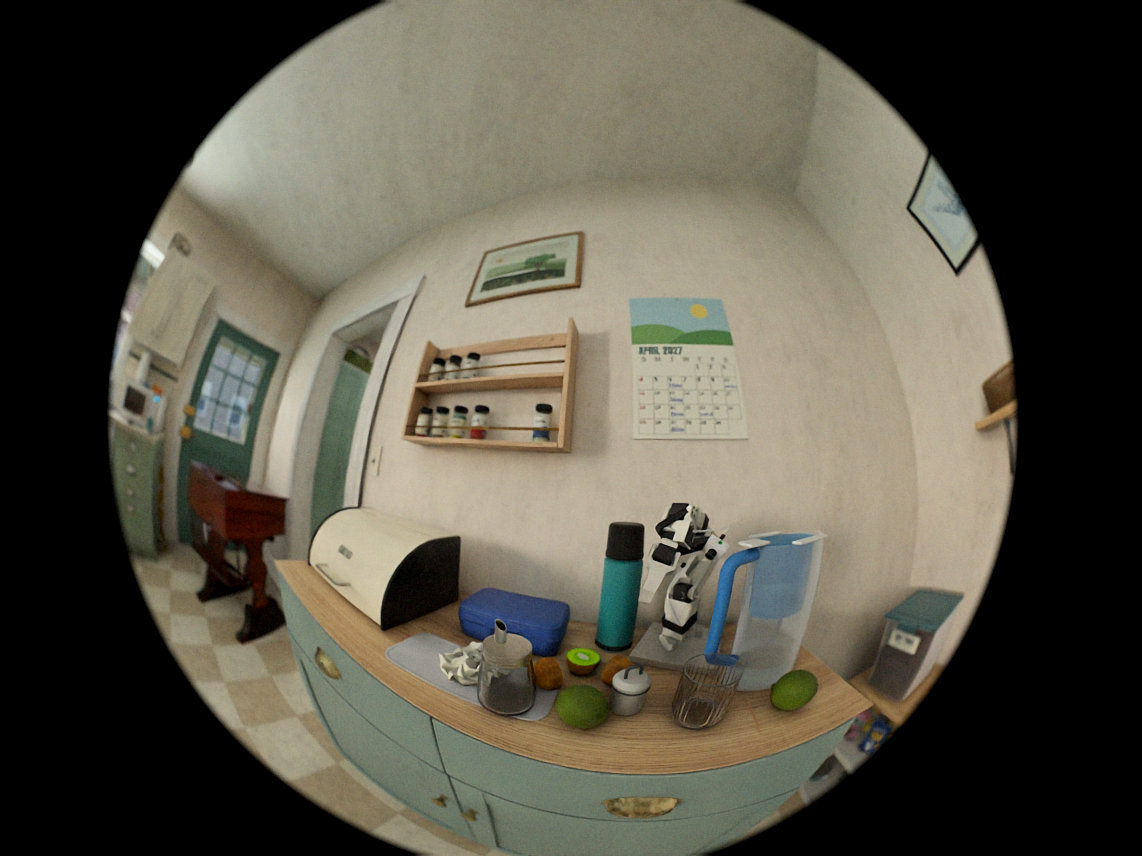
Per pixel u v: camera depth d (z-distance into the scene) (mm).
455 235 1182
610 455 623
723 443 555
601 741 139
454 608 475
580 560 567
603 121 670
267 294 1191
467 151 828
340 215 1006
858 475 398
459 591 580
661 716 172
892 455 352
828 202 477
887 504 325
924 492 227
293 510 1003
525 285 856
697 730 128
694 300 676
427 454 769
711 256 712
